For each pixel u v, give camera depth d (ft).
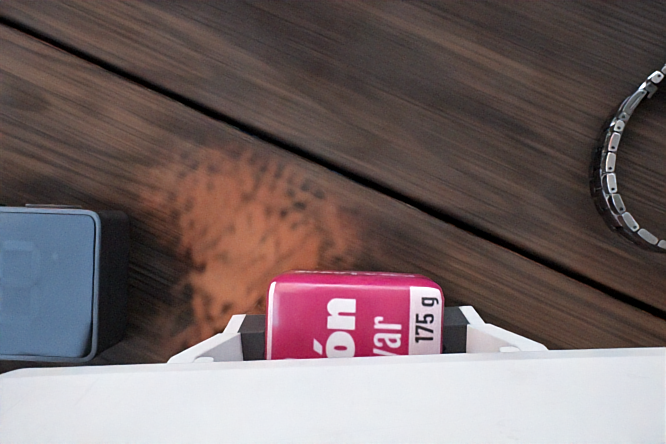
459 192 0.522
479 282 0.521
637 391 0.279
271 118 0.535
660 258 0.509
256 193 0.536
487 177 0.521
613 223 0.487
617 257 0.512
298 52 0.534
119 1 0.547
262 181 0.536
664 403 0.267
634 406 0.265
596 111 0.515
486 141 0.521
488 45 0.522
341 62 0.531
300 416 0.271
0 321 0.469
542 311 0.516
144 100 0.545
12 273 0.468
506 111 0.520
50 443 0.260
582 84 0.516
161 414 0.280
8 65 0.554
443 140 0.524
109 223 0.480
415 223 0.525
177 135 0.542
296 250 0.532
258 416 0.273
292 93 0.534
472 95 0.523
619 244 0.512
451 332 0.448
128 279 0.543
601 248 0.513
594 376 0.297
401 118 0.527
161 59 0.543
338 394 0.291
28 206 0.502
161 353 0.539
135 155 0.544
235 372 0.324
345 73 0.531
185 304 0.539
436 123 0.524
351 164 0.529
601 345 0.512
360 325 0.424
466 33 0.524
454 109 0.524
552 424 0.253
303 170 0.533
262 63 0.536
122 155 0.545
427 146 0.525
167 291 0.540
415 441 0.245
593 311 0.513
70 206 0.501
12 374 0.338
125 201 0.544
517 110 0.520
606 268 0.512
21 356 0.469
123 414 0.282
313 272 0.472
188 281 0.539
